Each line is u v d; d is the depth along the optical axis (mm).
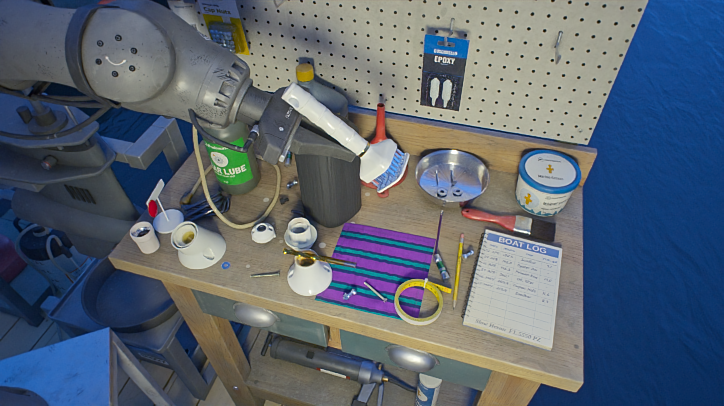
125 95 526
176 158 1179
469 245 902
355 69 954
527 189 915
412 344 793
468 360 776
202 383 1542
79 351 928
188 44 560
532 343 759
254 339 1483
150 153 1072
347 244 907
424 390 1158
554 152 947
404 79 937
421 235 920
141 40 510
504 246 885
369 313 808
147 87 527
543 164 926
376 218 951
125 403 1584
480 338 774
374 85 968
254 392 1425
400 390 1351
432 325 791
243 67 595
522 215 950
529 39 809
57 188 1108
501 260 864
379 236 919
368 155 634
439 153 1021
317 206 901
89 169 997
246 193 1004
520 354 755
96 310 1368
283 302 826
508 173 1031
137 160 1049
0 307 1740
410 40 874
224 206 961
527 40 811
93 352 926
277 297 832
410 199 984
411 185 1011
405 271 863
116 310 1372
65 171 994
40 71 516
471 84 902
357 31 892
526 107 903
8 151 1041
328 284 843
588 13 753
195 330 1182
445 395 1339
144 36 511
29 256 1549
